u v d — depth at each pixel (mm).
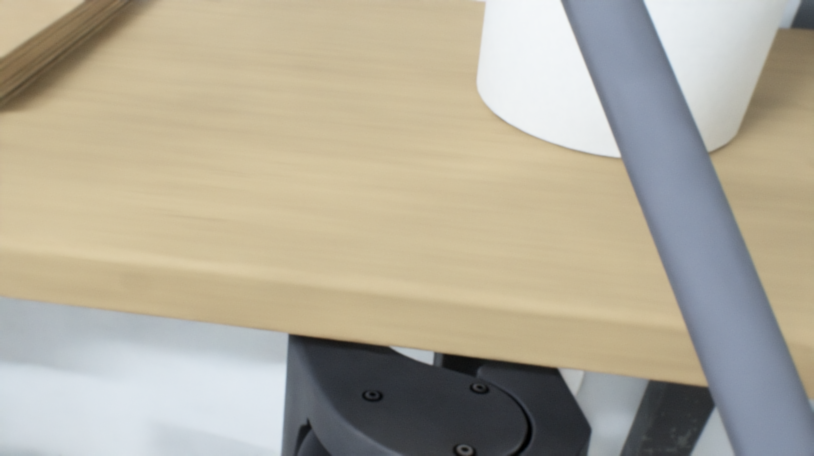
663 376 145
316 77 228
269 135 192
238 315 151
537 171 183
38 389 608
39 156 176
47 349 573
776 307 141
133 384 586
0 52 199
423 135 197
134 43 244
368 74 232
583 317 139
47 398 614
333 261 146
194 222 155
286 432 190
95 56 233
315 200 166
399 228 158
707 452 545
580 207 169
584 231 161
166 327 538
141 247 147
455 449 139
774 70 256
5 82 199
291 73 229
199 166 176
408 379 167
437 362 244
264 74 228
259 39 254
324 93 218
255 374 558
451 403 158
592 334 141
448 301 141
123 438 636
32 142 182
